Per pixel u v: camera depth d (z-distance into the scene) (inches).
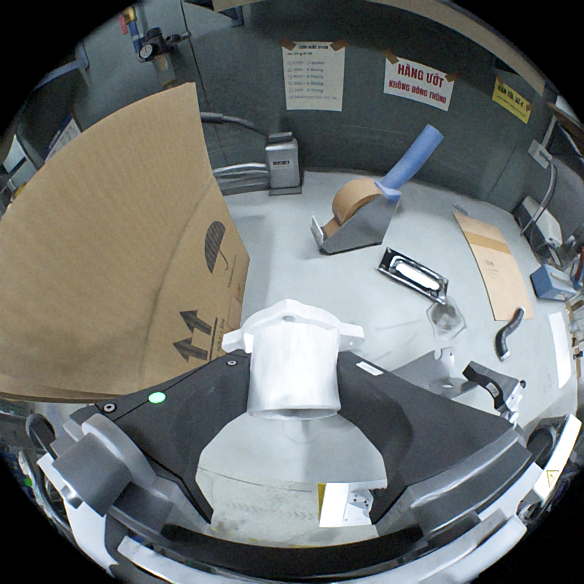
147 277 4.46
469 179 16.12
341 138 16.76
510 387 4.42
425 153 7.43
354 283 13.18
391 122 13.48
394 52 5.60
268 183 18.05
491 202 17.44
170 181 4.67
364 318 12.03
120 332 3.37
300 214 16.61
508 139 7.51
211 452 8.83
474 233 14.57
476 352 9.90
